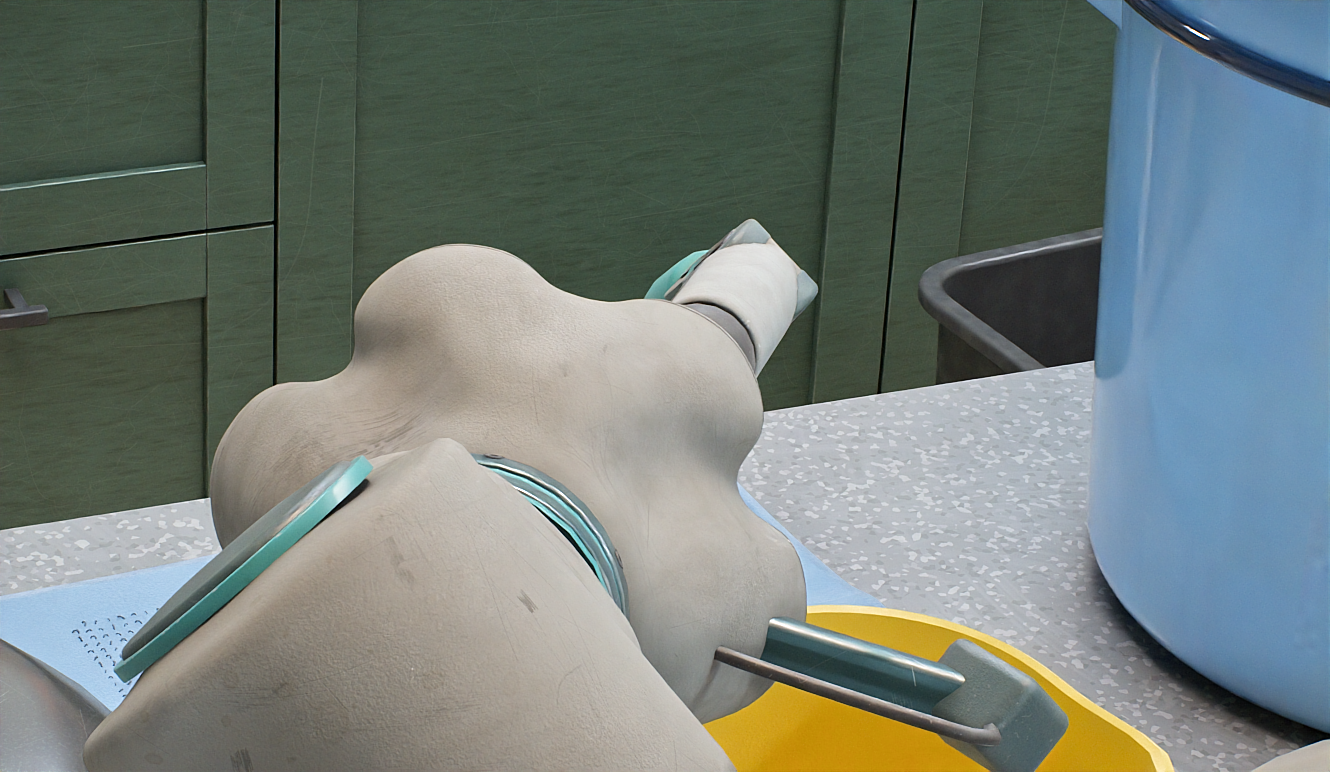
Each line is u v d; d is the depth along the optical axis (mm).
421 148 2692
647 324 736
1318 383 1164
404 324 734
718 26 2746
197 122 2611
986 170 2901
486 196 2732
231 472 743
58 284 2616
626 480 716
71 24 2541
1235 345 1182
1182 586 1238
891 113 2832
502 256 747
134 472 2717
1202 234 1181
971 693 734
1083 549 1337
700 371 734
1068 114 2908
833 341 2905
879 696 738
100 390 2675
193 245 2644
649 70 2739
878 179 2854
